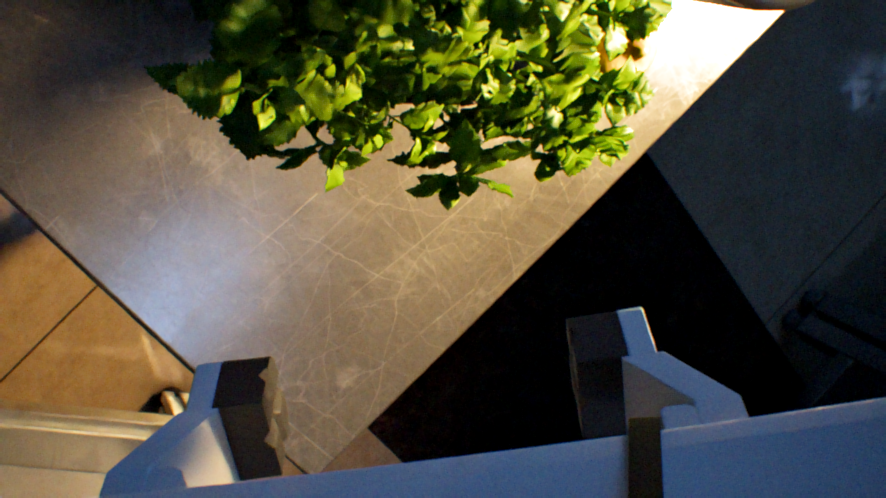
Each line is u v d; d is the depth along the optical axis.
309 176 0.706
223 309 0.709
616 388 0.204
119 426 1.458
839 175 1.997
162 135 0.663
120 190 0.662
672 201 1.867
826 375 1.877
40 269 1.498
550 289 1.822
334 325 0.742
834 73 1.927
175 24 0.647
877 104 1.987
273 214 0.704
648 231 1.865
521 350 1.834
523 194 0.768
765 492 0.153
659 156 1.832
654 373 0.193
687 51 0.787
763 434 0.163
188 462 0.199
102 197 0.659
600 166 0.786
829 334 1.933
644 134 0.792
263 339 0.725
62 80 0.631
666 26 0.775
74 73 0.632
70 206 0.653
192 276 0.695
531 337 1.835
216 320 0.709
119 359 1.577
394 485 0.166
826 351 1.946
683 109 0.799
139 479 0.187
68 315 1.532
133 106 0.651
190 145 0.671
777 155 1.927
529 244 0.781
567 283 1.832
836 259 2.051
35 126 0.632
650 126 0.792
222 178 0.684
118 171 0.658
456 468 0.168
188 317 0.701
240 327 0.716
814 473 0.155
